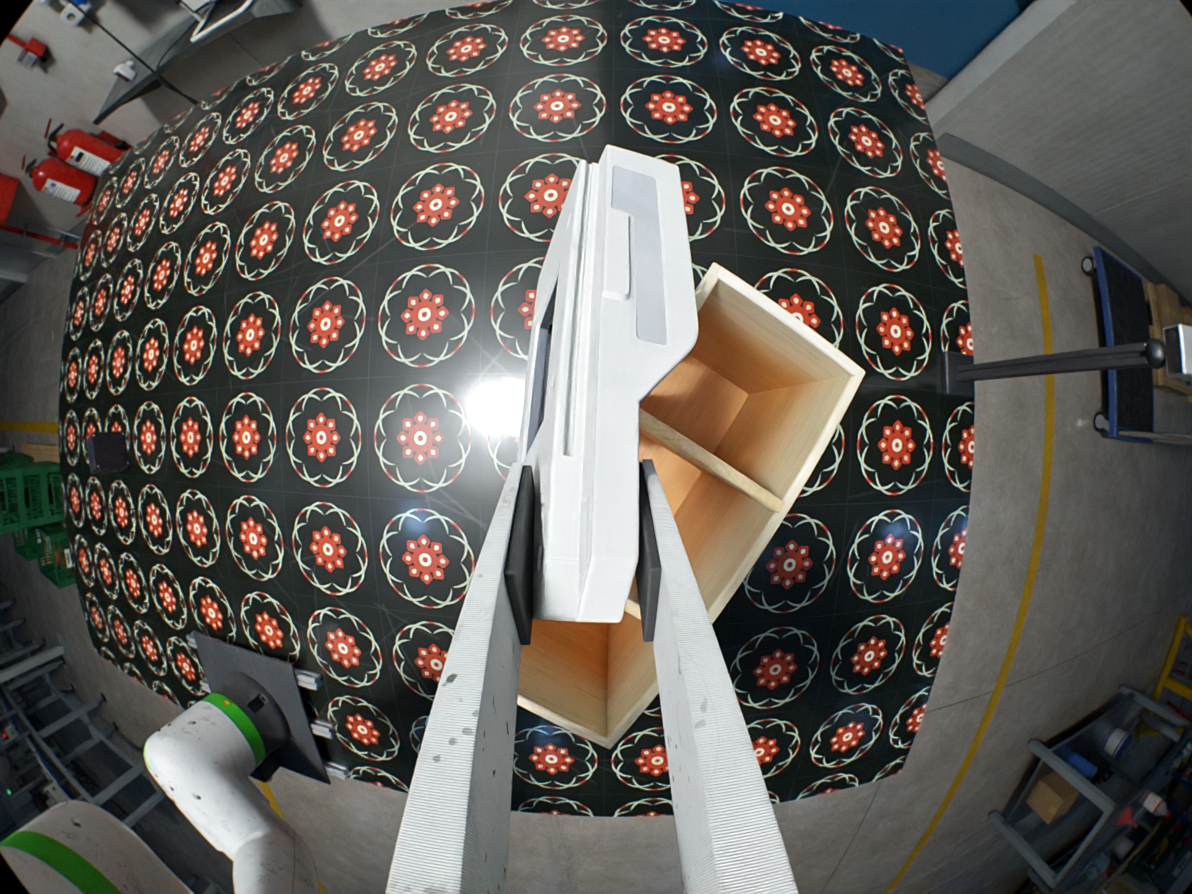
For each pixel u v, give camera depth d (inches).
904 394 20.17
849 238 19.72
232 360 20.29
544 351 5.95
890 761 21.52
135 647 21.74
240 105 19.13
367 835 55.29
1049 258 48.31
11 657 37.05
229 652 20.32
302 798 55.07
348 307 20.11
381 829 55.05
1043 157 35.81
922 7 24.37
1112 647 52.78
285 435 20.51
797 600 20.81
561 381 3.71
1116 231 40.64
